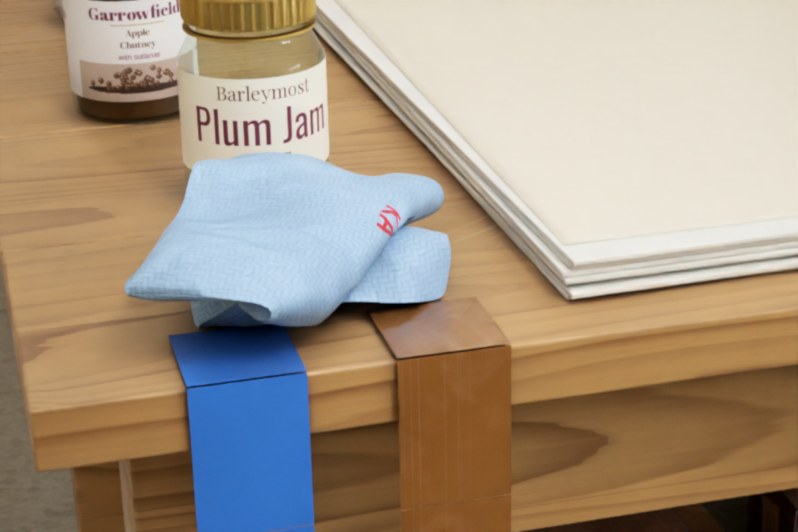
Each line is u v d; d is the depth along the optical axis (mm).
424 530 775
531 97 996
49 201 922
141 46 1012
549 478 840
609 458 844
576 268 789
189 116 890
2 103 1074
